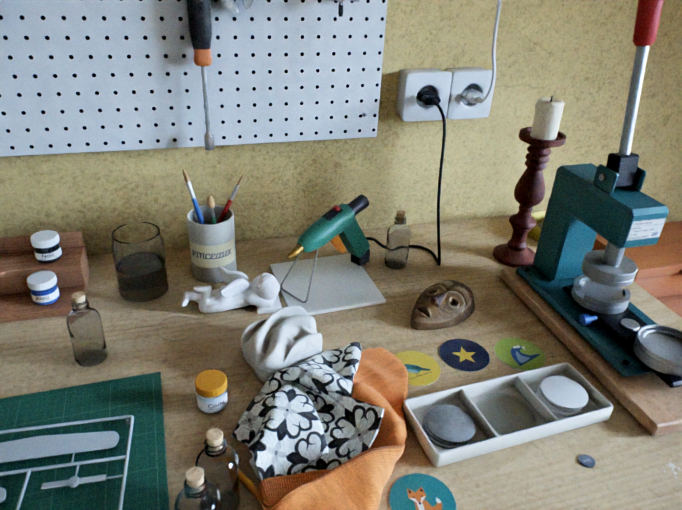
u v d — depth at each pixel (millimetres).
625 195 773
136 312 850
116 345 785
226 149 960
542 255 918
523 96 1062
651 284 1133
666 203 1293
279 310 787
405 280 954
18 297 851
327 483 573
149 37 825
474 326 853
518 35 1000
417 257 1021
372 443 644
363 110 966
